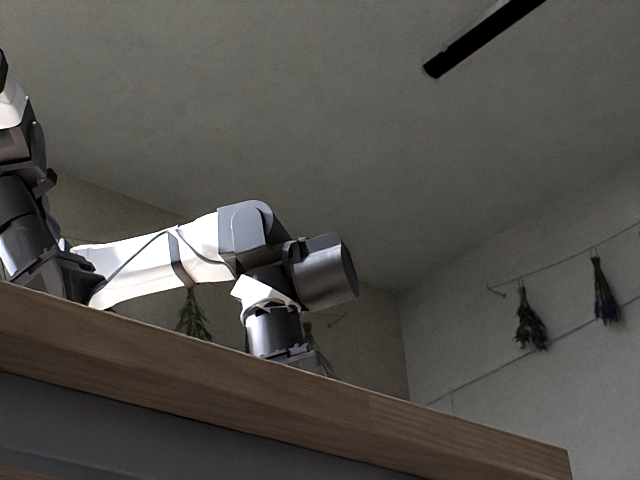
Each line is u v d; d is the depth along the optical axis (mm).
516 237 5528
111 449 1003
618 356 4947
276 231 1408
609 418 4897
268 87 4616
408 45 4482
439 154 5062
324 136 4897
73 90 4539
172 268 1426
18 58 4370
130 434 1022
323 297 1362
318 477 1138
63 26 4253
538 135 5008
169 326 4973
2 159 1379
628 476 4759
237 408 1063
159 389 1020
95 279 1370
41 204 1420
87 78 4490
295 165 5044
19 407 964
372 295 5877
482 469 1228
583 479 4908
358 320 5735
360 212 5374
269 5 4250
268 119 4777
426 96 4738
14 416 958
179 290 5090
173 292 5064
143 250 1451
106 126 4731
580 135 5031
